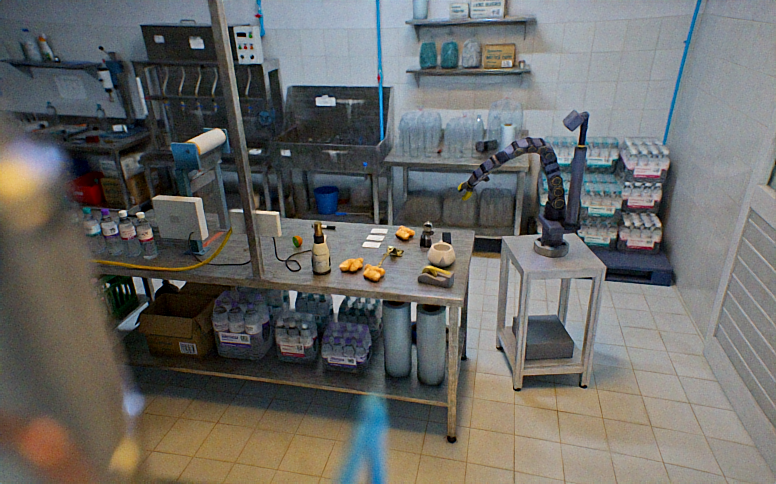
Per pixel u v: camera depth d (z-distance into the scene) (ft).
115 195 15.996
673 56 12.853
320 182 16.299
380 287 7.533
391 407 9.066
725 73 10.710
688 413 8.872
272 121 14.726
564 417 8.788
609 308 11.593
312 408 9.113
